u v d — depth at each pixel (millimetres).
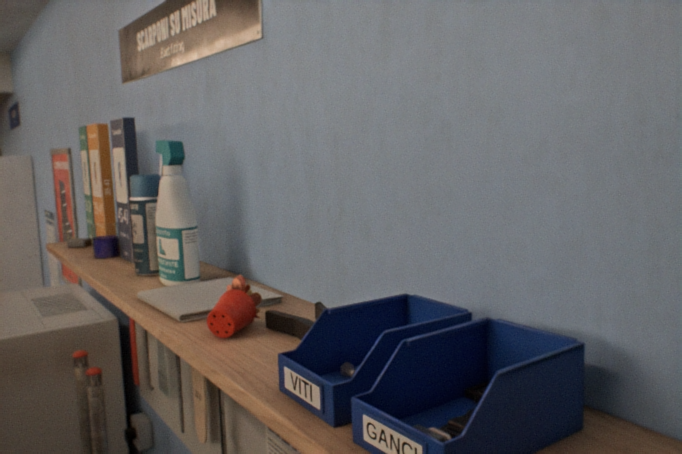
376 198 806
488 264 652
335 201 890
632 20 495
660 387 505
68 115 2512
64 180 2700
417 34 709
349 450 493
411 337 571
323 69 883
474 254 667
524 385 465
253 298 836
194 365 746
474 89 644
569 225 563
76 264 1377
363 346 670
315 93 907
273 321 815
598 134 530
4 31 3228
